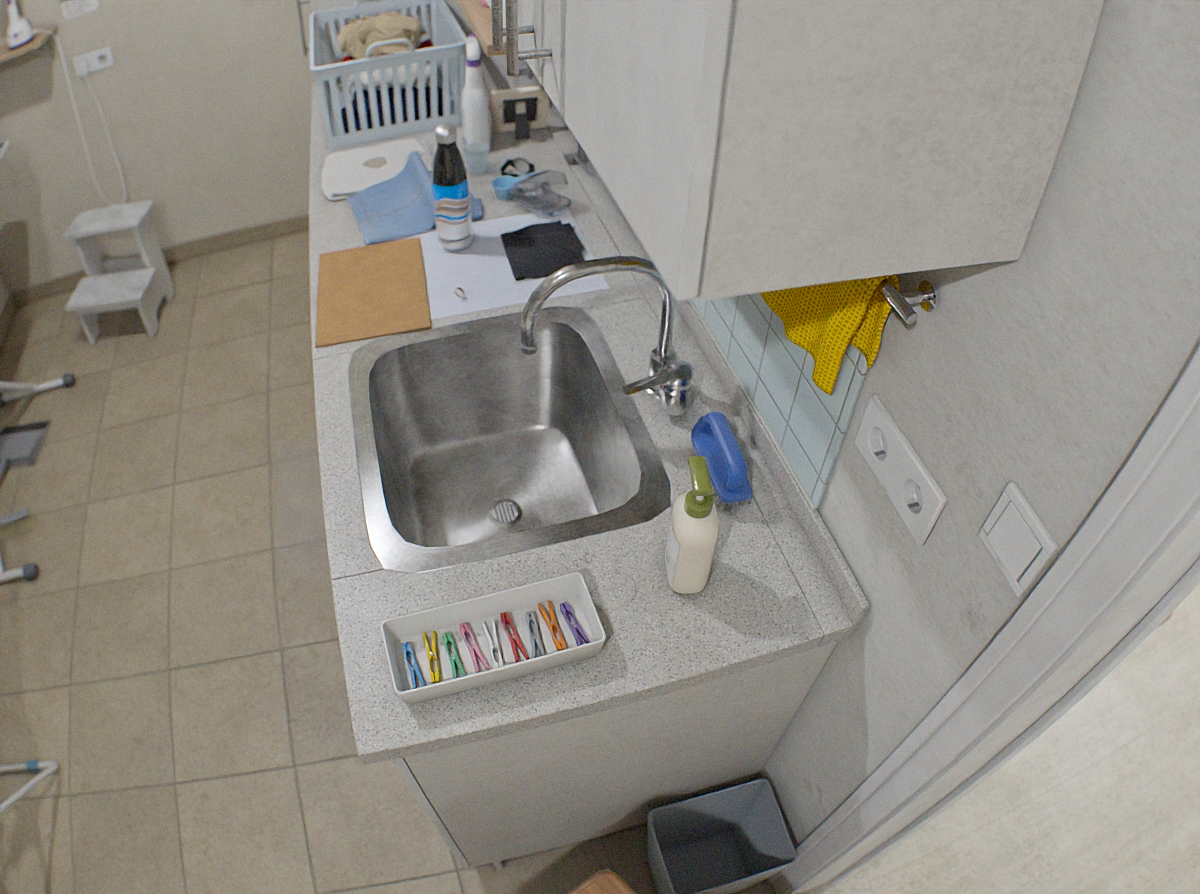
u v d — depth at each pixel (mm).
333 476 1154
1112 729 1785
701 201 481
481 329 1384
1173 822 1578
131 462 2297
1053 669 654
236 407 2476
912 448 838
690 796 1510
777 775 1444
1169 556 523
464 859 1436
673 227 511
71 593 1951
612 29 533
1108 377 540
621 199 605
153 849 1500
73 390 2511
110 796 1570
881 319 791
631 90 526
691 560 979
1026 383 639
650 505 1140
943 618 832
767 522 1128
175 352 2655
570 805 1314
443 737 895
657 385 1161
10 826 1453
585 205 1673
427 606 1016
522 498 1442
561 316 1413
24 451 2296
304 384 2556
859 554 1001
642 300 1455
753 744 1357
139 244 2569
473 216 1612
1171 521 487
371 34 1808
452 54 1767
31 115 2314
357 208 1643
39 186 2536
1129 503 529
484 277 1487
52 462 2276
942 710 832
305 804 1636
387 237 1560
